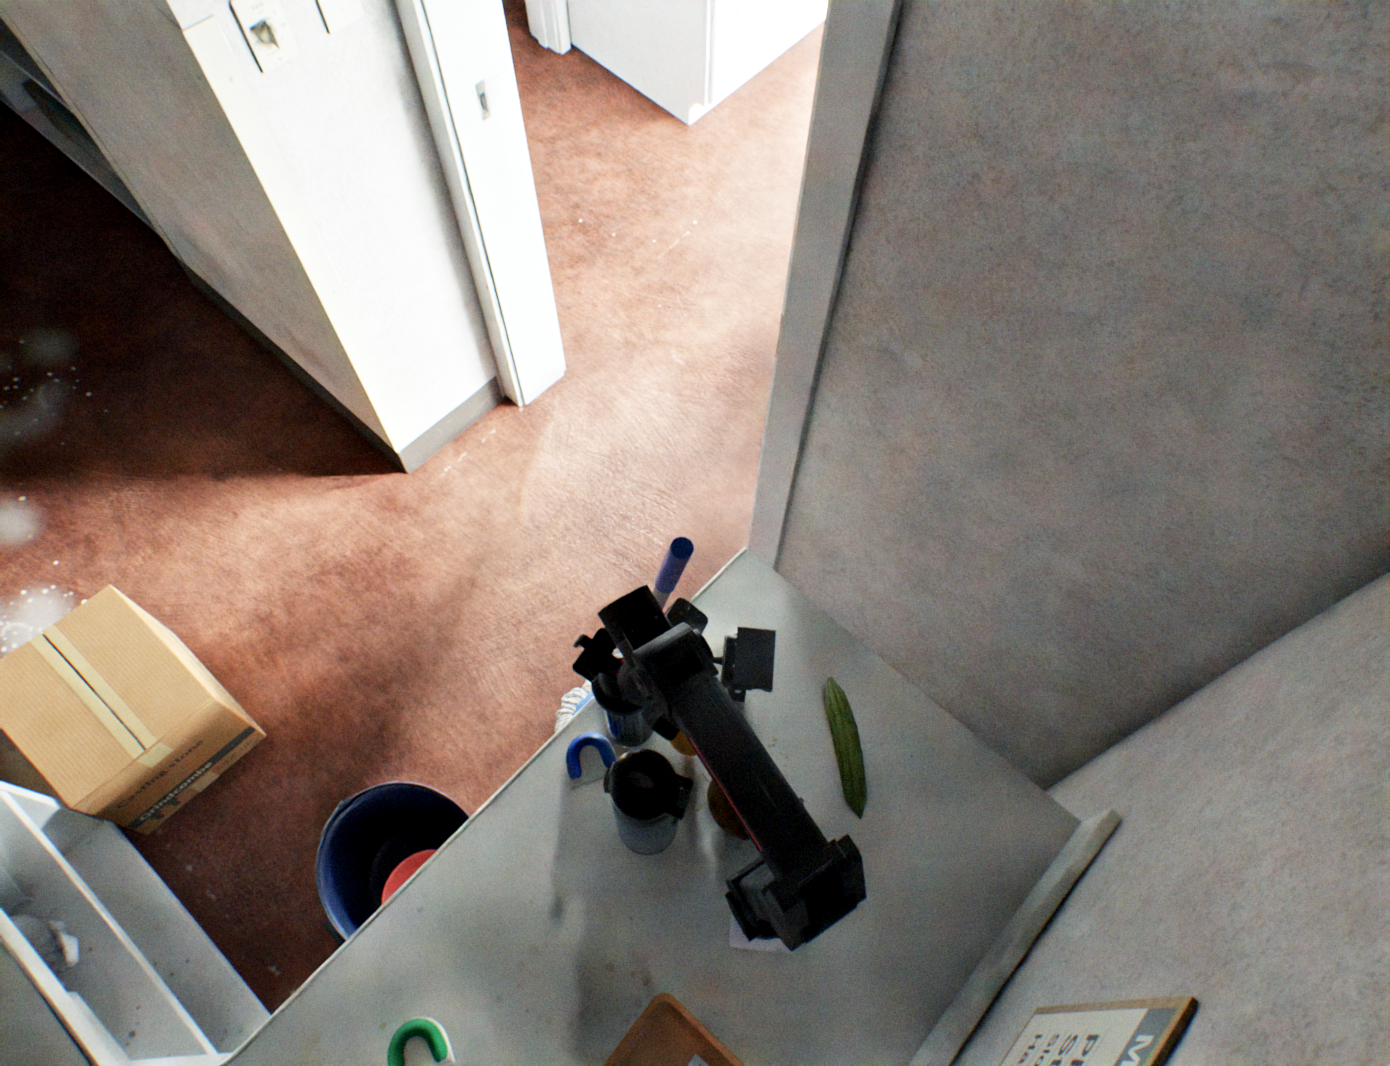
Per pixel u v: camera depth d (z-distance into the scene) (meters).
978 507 1.528
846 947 1.279
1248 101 0.869
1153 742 1.456
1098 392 1.197
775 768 0.913
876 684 1.435
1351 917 0.613
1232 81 0.867
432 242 2.146
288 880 2.164
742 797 0.900
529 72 3.304
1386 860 0.629
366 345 2.189
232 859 2.183
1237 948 0.706
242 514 2.558
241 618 2.431
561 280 2.920
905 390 1.456
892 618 2.002
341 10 1.657
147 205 2.590
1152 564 1.340
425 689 2.355
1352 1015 0.546
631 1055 1.218
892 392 1.482
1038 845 1.339
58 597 2.451
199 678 2.096
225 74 1.582
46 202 3.003
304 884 2.161
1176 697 1.509
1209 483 1.175
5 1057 1.231
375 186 1.935
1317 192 0.880
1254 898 0.741
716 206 3.058
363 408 2.452
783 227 3.023
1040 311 1.174
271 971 2.087
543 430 2.686
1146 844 1.086
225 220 2.124
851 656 1.453
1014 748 2.015
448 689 2.355
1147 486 1.247
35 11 2.013
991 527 1.540
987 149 1.075
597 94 3.265
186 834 2.206
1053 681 1.727
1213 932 0.759
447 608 2.448
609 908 1.295
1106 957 0.928
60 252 2.924
